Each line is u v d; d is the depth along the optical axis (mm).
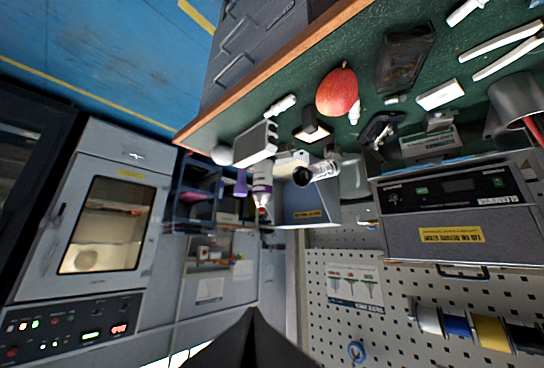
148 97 1521
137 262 1596
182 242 2626
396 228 473
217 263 2933
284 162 709
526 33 268
